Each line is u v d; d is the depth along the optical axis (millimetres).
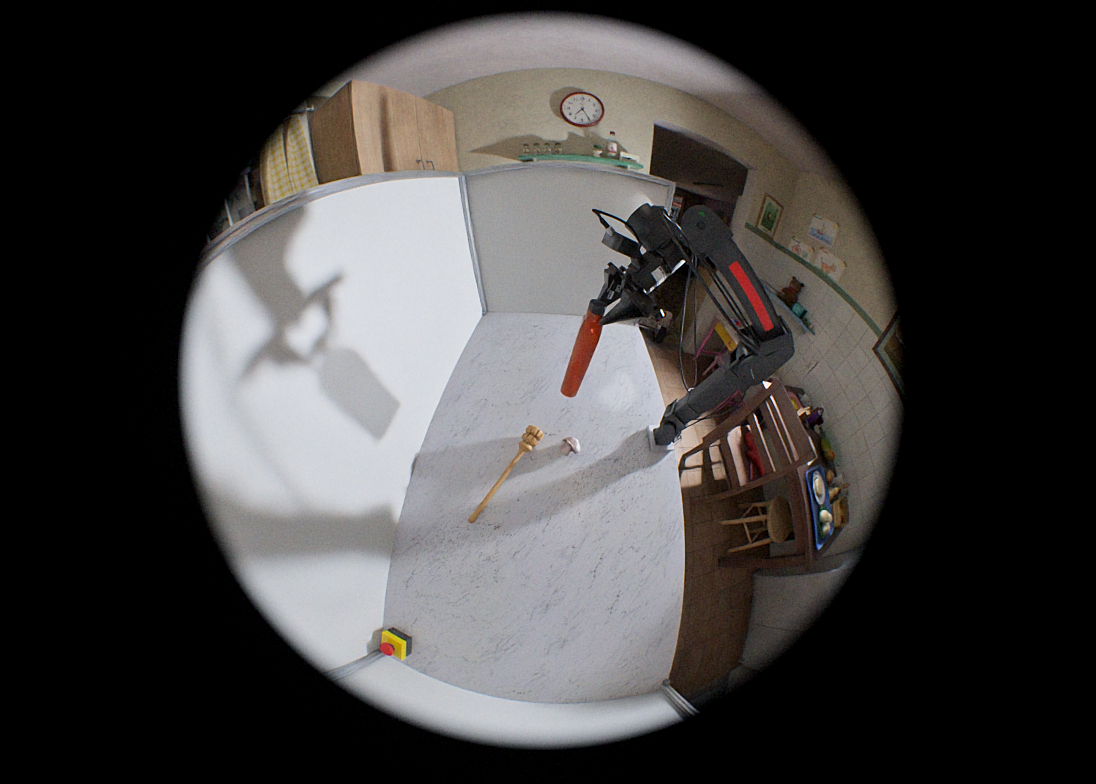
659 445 518
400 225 323
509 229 654
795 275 616
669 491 444
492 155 787
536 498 459
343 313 245
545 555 366
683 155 1196
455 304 690
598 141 661
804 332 640
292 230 86
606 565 340
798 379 725
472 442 555
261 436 88
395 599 233
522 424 595
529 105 481
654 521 398
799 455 326
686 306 1908
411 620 202
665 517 399
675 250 225
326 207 126
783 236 599
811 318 550
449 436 565
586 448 544
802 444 321
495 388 680
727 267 180
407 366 468
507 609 271
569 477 493
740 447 787
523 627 238
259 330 83
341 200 147
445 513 421
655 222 212
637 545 364
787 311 791
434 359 600
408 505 420
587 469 505
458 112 475
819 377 515
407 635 162
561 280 820
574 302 901
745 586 448
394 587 257
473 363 757
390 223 290
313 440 189
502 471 504
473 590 297
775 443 473
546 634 225
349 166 240
